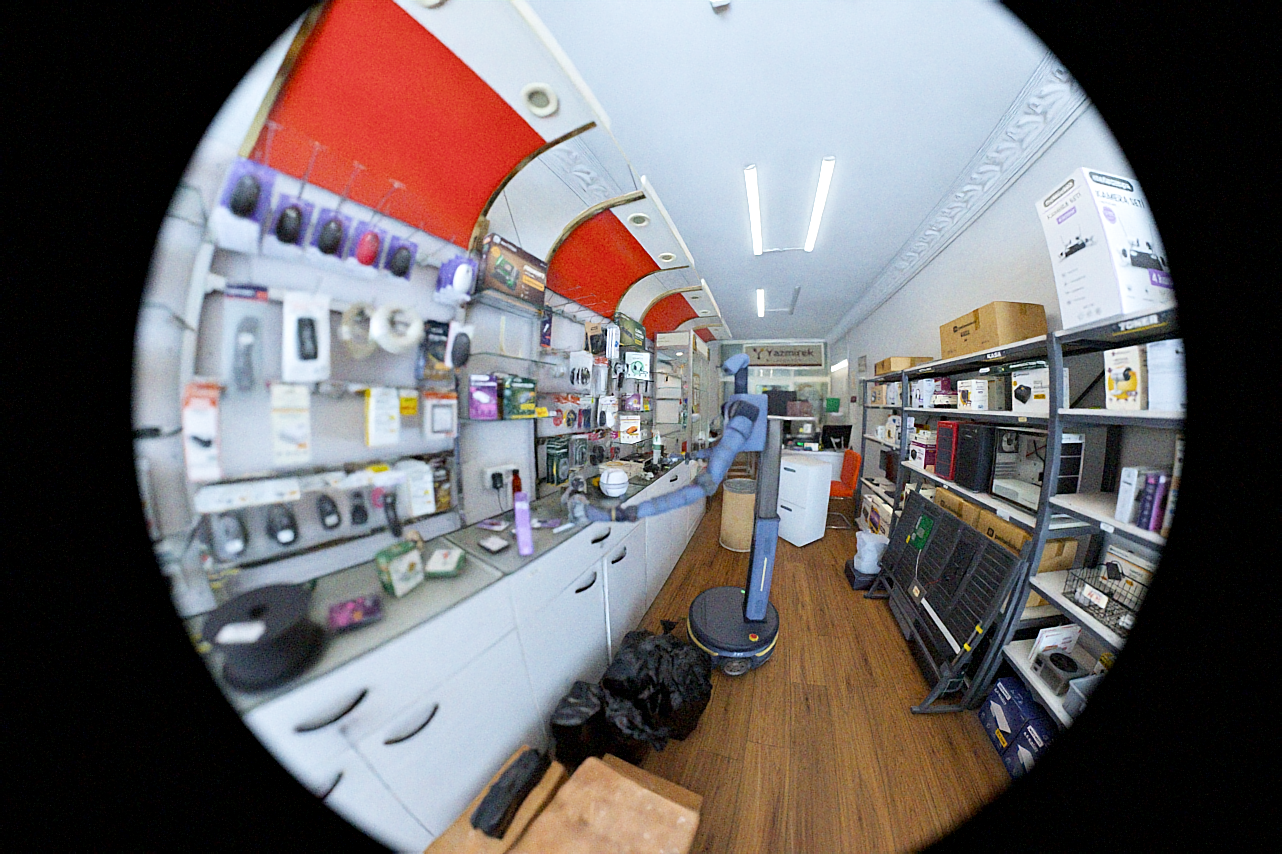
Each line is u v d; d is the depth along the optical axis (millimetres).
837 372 5226
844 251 2256
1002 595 562
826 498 2502
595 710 697
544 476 1356
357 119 375
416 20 250
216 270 225
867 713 723
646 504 977
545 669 727
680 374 3469
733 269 2933
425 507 669
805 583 1842
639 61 784
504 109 583
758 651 1084
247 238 252
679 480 2210
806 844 285
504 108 580
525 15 325
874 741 584
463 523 894
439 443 852
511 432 1178
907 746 508
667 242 1481
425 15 246
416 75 380
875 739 591
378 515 628
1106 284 296
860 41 541
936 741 474
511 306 1074
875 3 377
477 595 556
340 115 335
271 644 164
